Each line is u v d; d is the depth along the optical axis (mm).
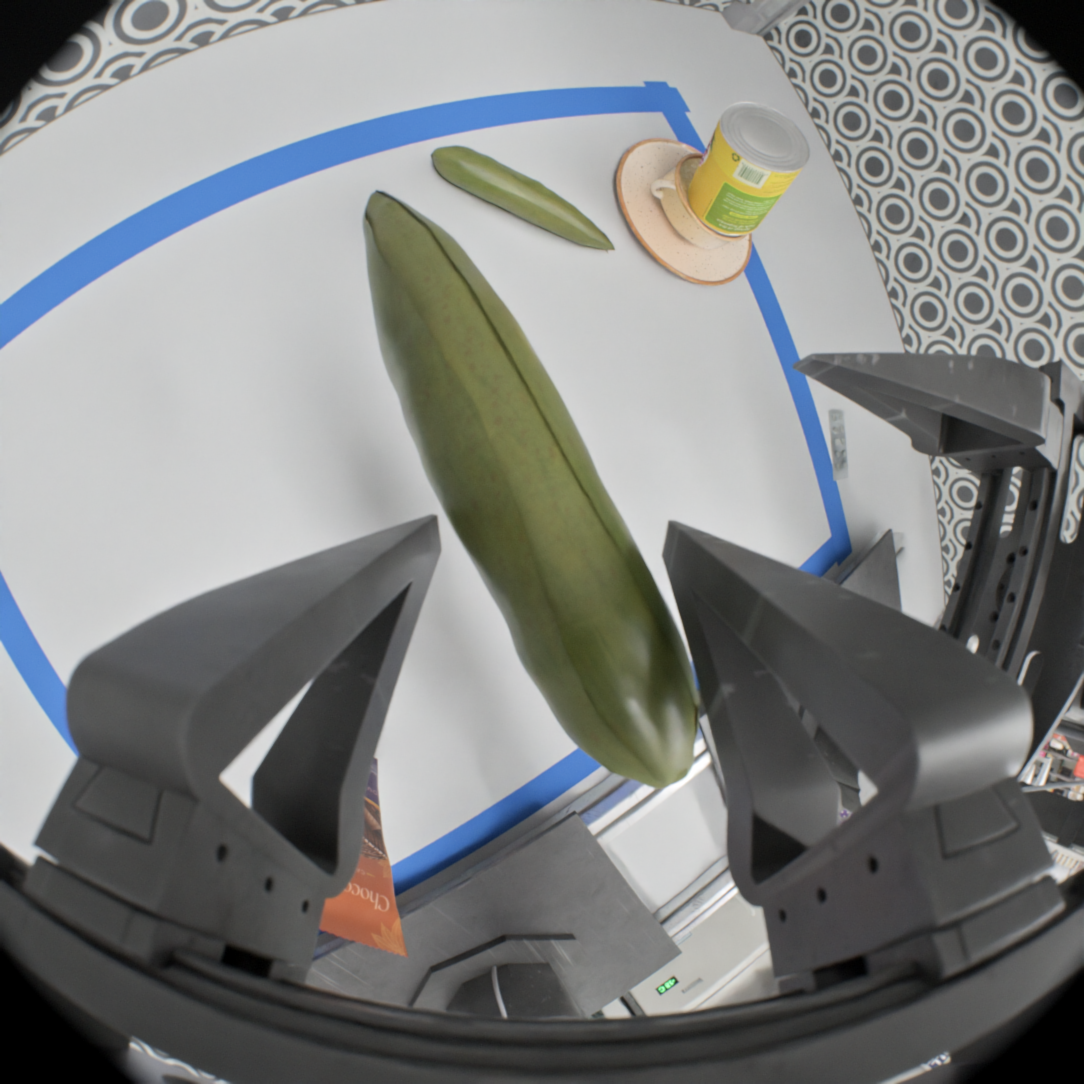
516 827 418
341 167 294
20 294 199
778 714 74
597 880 409
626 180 380
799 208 491
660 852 501
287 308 298
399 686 362
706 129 424
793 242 489
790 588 65
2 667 220
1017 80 228
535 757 417
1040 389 86
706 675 84
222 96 239
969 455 122
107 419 252
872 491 588
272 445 307
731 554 81
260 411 301
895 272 550
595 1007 446
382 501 344
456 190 334
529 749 414
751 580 69
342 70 275
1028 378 87
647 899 507
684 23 399
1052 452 94
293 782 64
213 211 261
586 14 349
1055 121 223
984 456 117
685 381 439
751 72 447
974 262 433
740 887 63
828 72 423
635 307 410
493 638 389
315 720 71
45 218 195
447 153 292
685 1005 901
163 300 258
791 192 484
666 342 426
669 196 373
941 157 383
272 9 218
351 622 67
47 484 234
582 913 408
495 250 354
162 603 282
